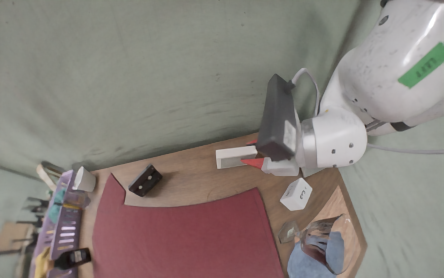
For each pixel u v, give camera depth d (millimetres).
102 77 73
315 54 110
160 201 212
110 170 249
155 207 197
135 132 222
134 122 198
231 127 317
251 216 184
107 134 175
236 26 89
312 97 275
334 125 54
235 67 170
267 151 78
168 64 131
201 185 243
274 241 125
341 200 115
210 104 234
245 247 132
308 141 90
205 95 212
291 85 78
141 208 187
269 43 118
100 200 155
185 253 122
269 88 112
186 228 170
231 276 74
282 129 67
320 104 97
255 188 226
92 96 81
